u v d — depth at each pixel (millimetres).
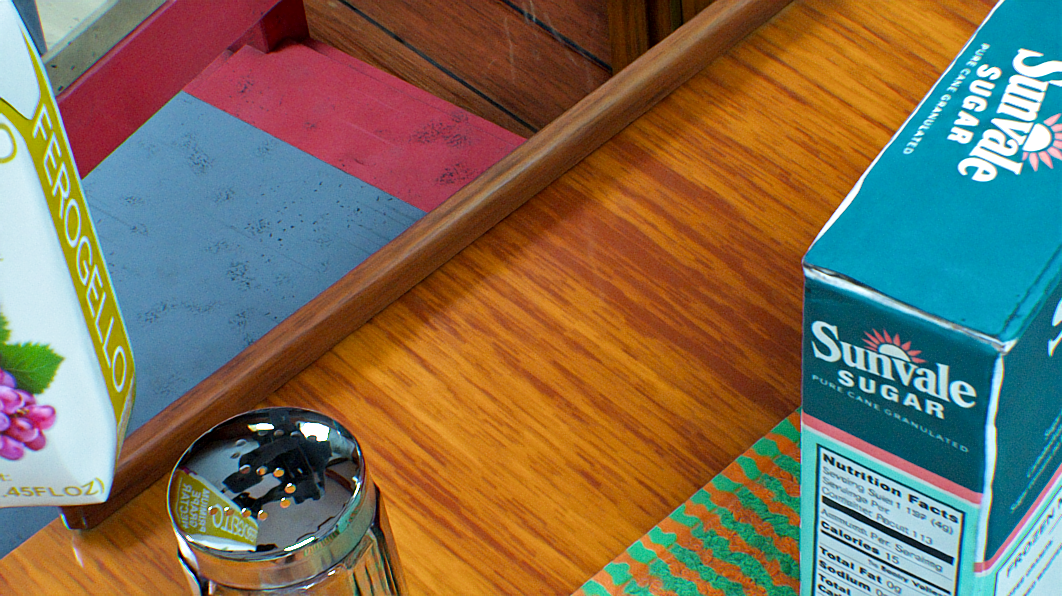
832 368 453
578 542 624
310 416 550
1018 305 427
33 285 490
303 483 535
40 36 495
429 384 659
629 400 651
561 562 621
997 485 453
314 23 1841
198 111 1431
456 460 643
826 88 718
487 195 682
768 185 696
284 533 527
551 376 658
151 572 627
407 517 633
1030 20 470
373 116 1562
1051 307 436
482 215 682
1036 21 470
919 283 432
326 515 530
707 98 719
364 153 1542
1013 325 425
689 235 686
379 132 1553
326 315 658
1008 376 431
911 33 730
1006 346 423
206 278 1350
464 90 1786
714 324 666
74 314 500
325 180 1389
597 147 704
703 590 608
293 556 526
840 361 451
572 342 665
